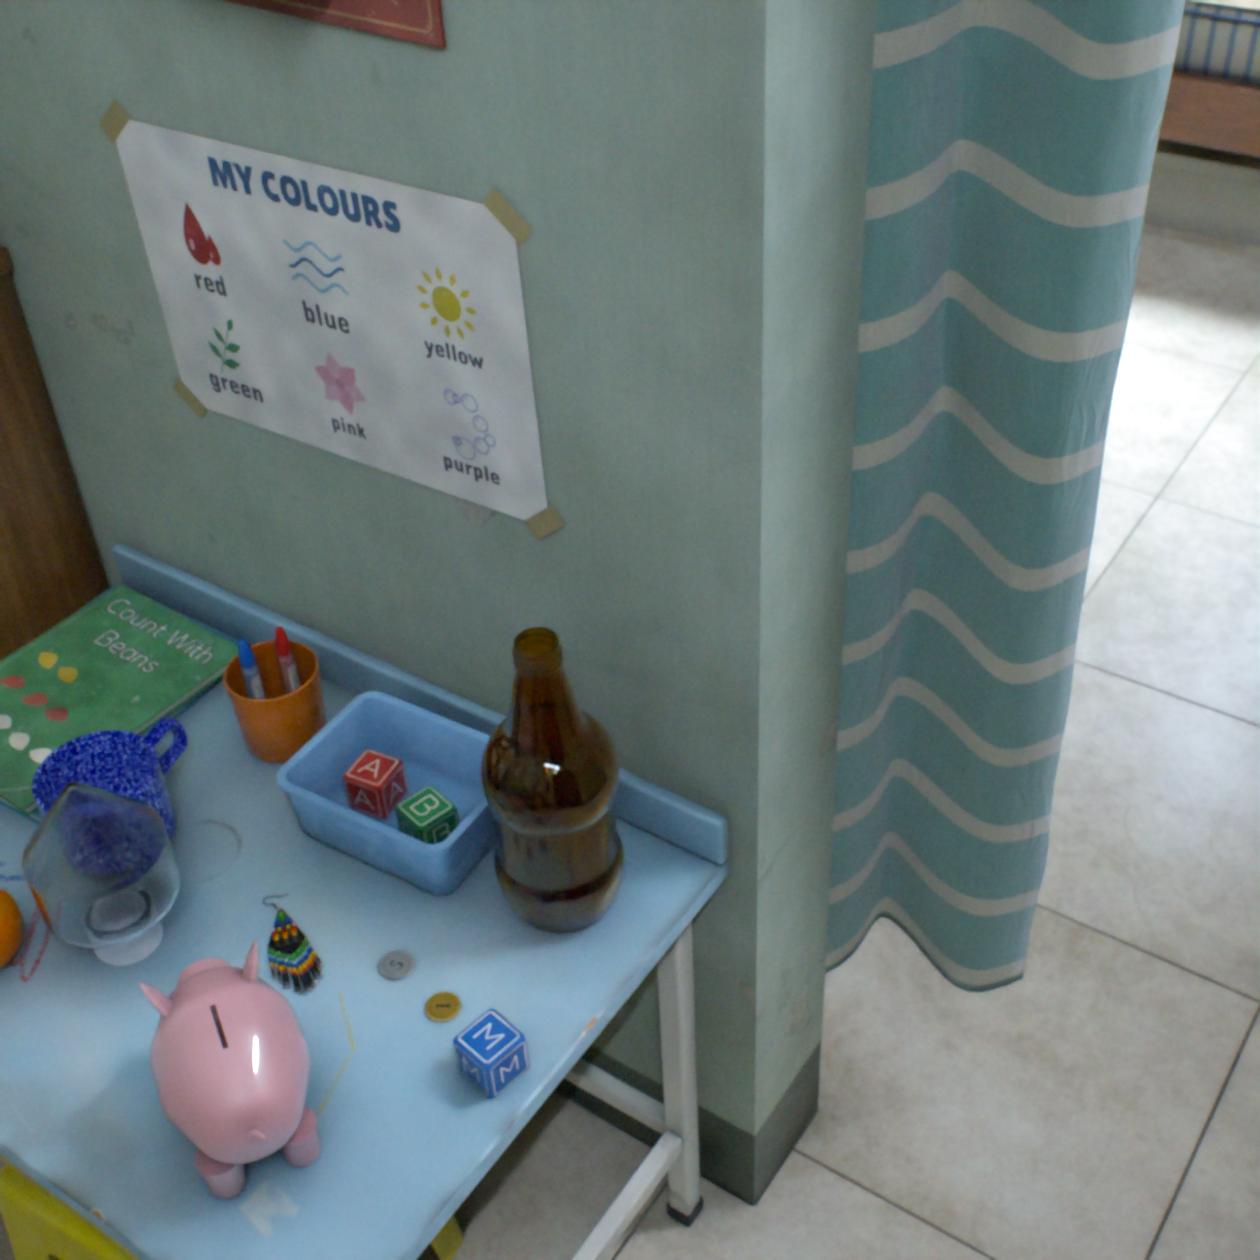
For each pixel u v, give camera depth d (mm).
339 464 1191
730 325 901
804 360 948
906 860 1398
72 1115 1026
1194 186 2872
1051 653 1162
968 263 1035
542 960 1107
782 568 1025
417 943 1123
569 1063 1052
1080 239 942
